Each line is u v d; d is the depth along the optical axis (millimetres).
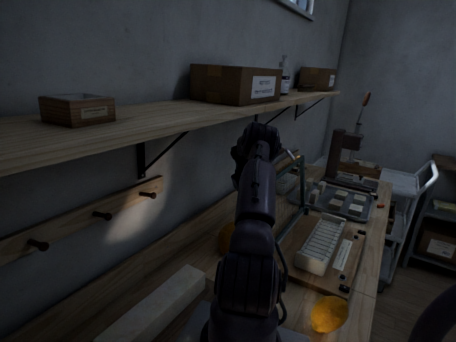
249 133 577
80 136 391
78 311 671
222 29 946
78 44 555
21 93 492
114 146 416
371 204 1386
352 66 2481
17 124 432
